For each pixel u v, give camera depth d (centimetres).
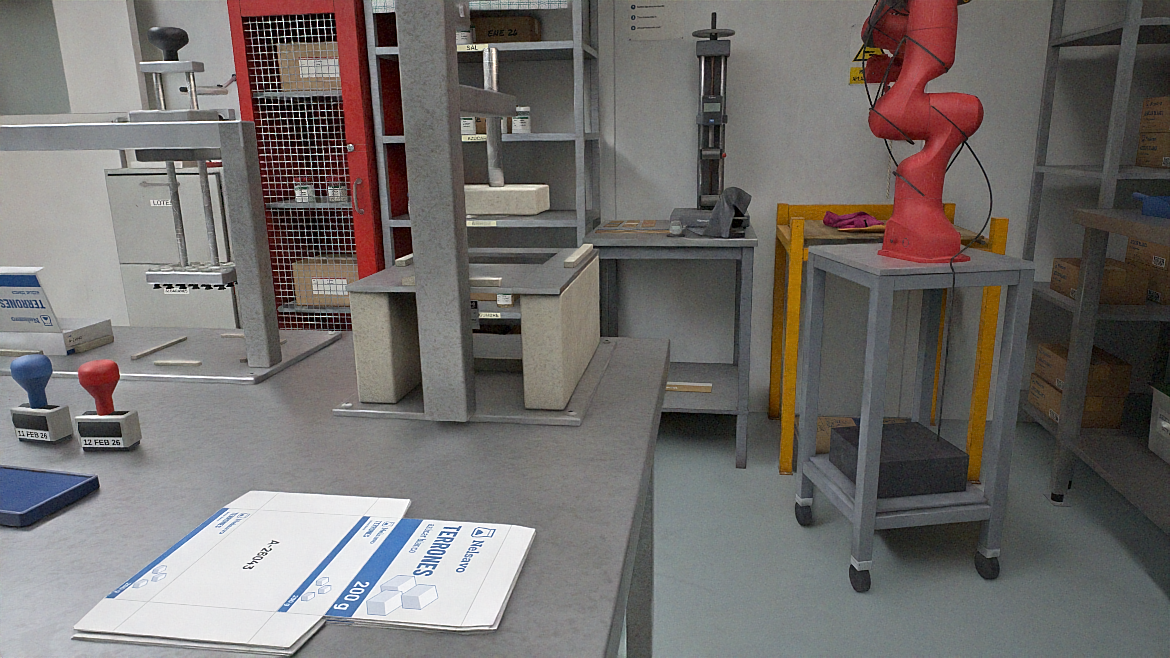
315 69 269.3
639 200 307.4
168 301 282.2
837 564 206.9
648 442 71.6
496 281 75.0
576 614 45.9
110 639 44.0
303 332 111.3
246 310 92.5
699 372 304.2
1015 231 289.3
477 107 76.0
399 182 301.8
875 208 288.1
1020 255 291.1
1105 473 209.6
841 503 198.8
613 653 45.7
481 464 67.2
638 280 315.4
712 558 210.9
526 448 70.5
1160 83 270.5
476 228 320.3
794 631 179.4
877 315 176.0
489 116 87.3
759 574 202.8
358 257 282.9
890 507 191.5
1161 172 221.8
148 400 85.4
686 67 292.7
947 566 205.1
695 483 256.4
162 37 90.9
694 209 293.5
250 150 88.9
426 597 47.0
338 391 87.4
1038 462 268.2
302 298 300.6
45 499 59.6
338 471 66.3
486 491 62.1
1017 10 271.6
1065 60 273.1
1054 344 274.8
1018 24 272.6
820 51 284.3
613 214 310.3
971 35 275.7
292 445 72.1
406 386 82.9
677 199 305.1
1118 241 284.8
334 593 47.6
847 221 261.4
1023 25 272.5
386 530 55.2
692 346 318.7
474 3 259.1
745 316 253.9
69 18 303.3
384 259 289.4
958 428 300.0
